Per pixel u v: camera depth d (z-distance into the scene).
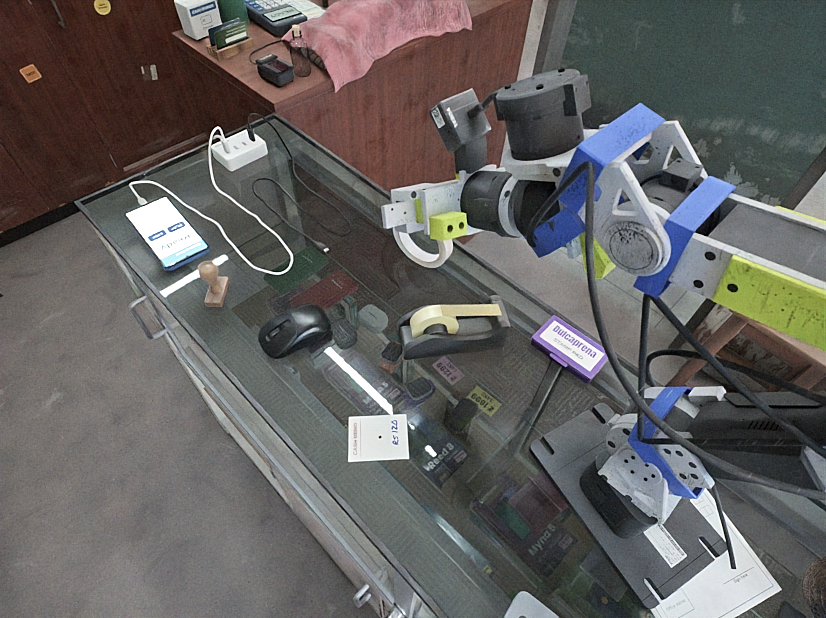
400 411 0.669
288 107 1.097
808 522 0.601
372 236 0.865
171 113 2.233
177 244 0.824
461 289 0.801
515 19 1.496
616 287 2.051
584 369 0.699
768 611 0.543
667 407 0.468
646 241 0.337
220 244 0.842
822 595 0.502
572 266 2.113
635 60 2.366
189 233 0.840
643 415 0.437
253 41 1.199
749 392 0.339
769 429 0.388
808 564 0.573
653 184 0.358
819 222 0.322
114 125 2.092
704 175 0.357
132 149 2.203
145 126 2.185
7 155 1.849
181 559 1.392
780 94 2.037
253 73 1.137
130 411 1.651
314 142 1.022
